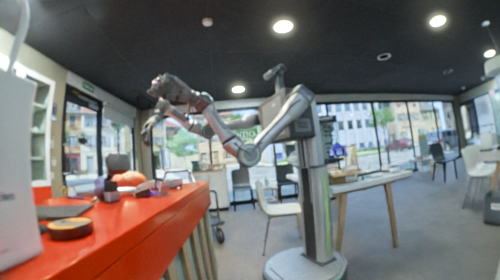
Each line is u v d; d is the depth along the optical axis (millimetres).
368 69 3469
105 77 2544
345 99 5038
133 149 4116
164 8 1542
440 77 3791
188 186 1070
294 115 938
